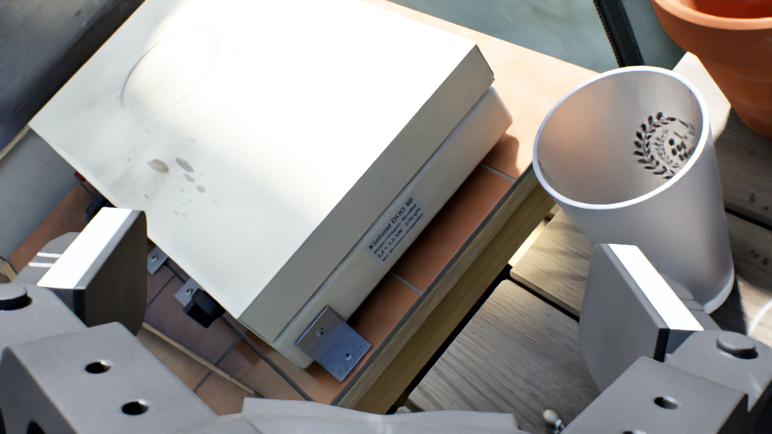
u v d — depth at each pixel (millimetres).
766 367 115
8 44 1110
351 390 818
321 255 777
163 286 1016
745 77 503
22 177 1206
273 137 861
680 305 134
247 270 772
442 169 832
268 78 921
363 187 778
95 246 136
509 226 899
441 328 893
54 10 1129
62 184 1246
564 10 1052
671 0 488
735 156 580
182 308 979
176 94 990
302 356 810
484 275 904
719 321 523
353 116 820
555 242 610
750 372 113
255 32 983
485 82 823
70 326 109
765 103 523
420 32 843
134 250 150
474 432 96
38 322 109
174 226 857
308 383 834
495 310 602
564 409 538
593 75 880
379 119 800
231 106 925
